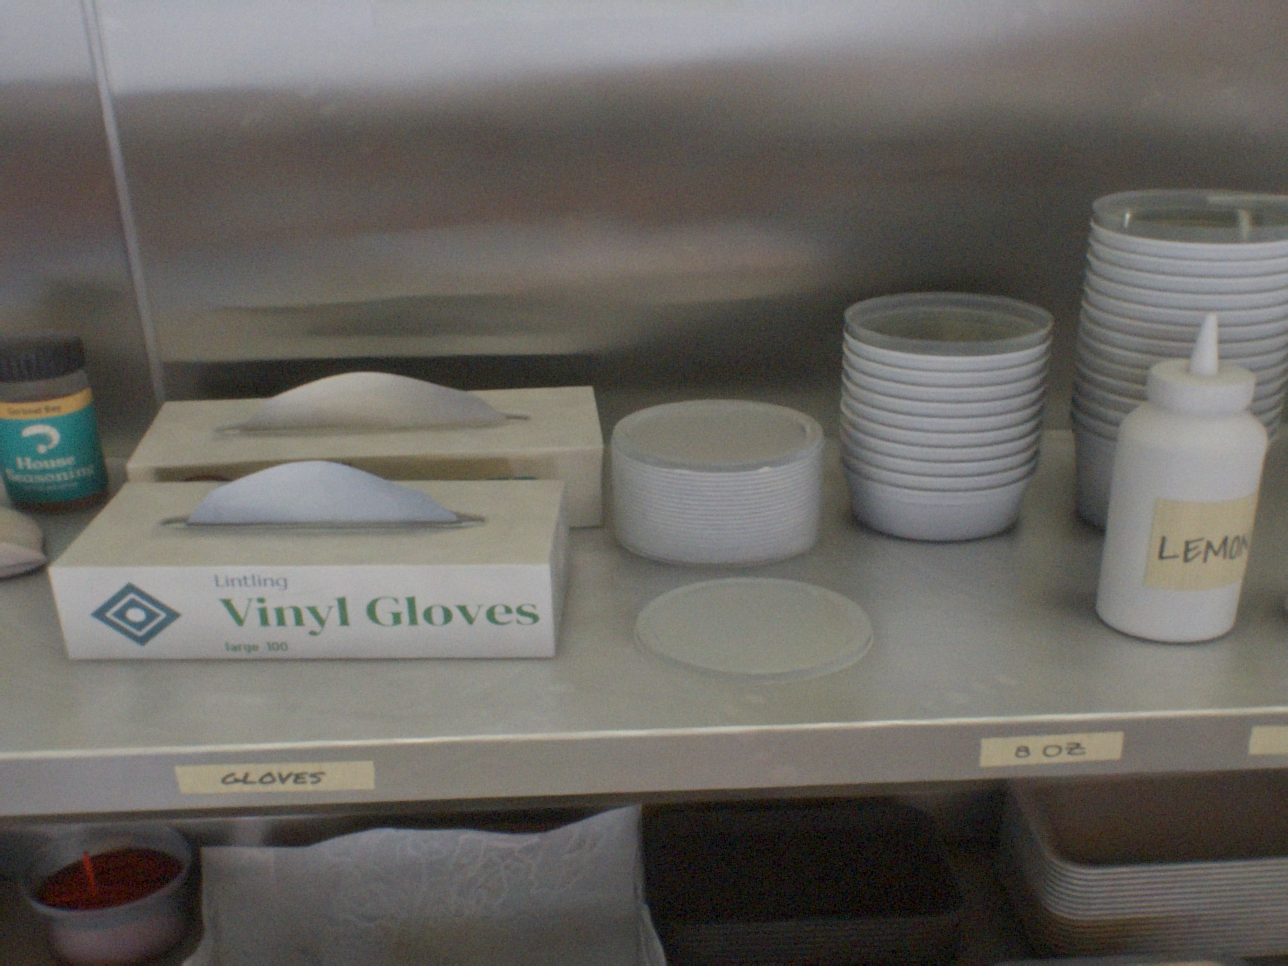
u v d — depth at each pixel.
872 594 0.890
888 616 0.864
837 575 0.915
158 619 0.814
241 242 1.051
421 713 0.771
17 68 0.992
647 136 1.031
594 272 1.073
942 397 0.905
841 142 1.040
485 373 1.104
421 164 1.033
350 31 0.991
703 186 1.049
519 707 0.775
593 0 0.988
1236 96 1.038
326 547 0.821
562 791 0.765
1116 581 0.831
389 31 0.992
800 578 0.911
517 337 1.093
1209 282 0.861
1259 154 1.057
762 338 1.102
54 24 0.980
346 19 0.987
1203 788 1.202
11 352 0.964
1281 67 1.031
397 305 1.078
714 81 1.017
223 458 0.948
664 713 0.768
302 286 1.068
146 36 0.986
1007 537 0.963
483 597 0.805
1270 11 1.013
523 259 1.067
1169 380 0.779
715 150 1.038
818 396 1.125
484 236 1.058
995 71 1.023
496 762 0.755
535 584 0.802
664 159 1.039
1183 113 1.042
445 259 1.064
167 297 1.067
